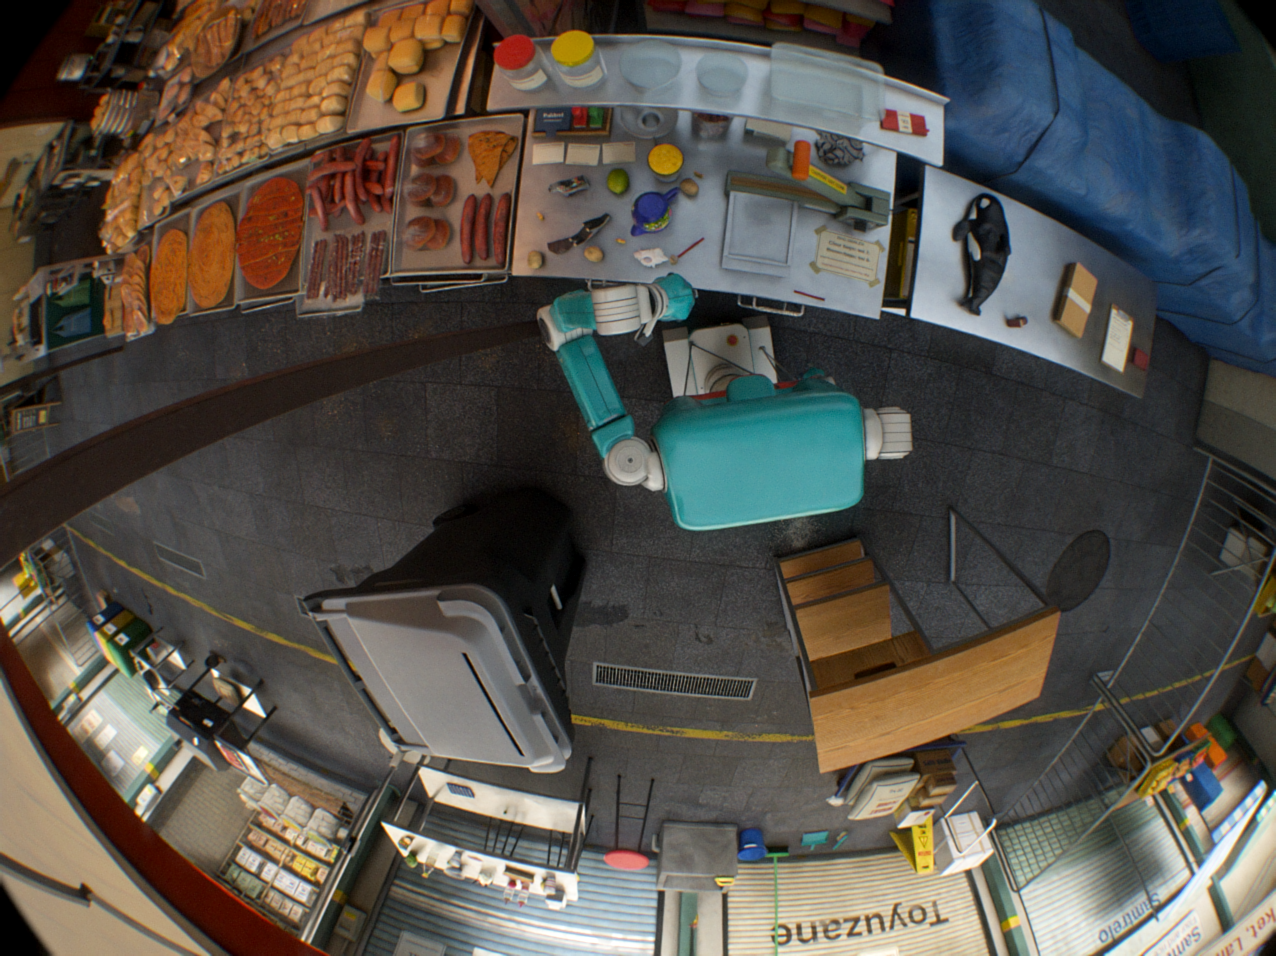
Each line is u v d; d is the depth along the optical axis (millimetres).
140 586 3147
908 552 2329
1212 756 2481
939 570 2360
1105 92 645
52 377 2228
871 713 1499
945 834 3232
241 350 2111
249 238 1238
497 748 1438
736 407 889
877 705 1482
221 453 2389
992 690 1452
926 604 2449
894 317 1896
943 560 2336
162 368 2167
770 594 2469
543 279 1944
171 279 1291
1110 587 2348
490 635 1264
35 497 128
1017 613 2452
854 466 887
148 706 3292
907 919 2784
